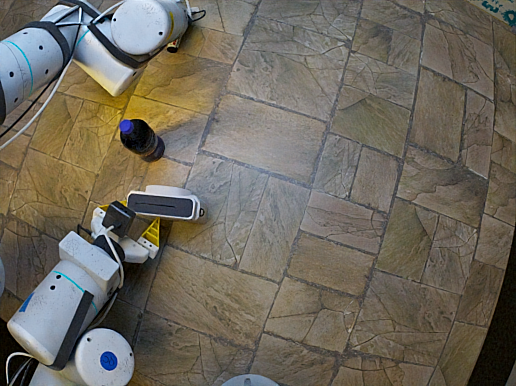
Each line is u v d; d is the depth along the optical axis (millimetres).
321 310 668
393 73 736
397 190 696
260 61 750
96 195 720
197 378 655
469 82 727
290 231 694
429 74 733
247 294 679
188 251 696
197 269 690
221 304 678
